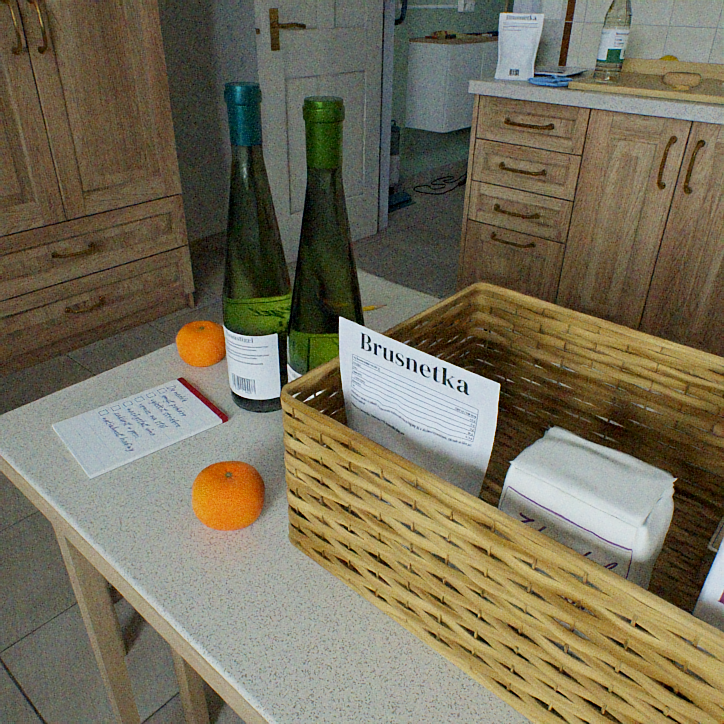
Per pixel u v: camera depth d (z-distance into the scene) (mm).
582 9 2337
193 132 2903
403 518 420
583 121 1912
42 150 1961
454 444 433
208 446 647
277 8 2516
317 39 2710
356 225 3300
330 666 439
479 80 2053
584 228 2033
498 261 2293
